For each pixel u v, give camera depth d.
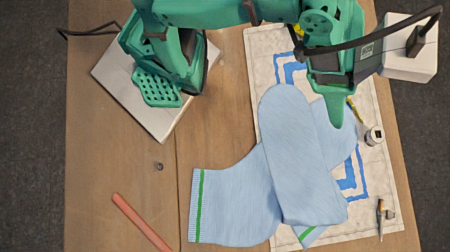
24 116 1.468
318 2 0.210
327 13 0.207
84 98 0.528
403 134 1.417
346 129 0.499
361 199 0.483
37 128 1.455
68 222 0.489
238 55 0.538
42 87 1.494
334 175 0.491
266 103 0.513
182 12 0.258
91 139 0.514
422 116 1.431
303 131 0.501
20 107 1.477
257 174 0.493
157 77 0.500
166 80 0.498
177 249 0.478
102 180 0.500
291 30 0.256
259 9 0.240
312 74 0.300
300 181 0.480
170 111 0.505
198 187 0.493
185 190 0.495
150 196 0.494
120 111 0.522
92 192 0.497
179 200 0.493
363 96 0.515
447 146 1.402
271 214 0.479
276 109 0.511
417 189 1.368
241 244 0.475
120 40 0.443
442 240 1.326
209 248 0.478
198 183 0.494
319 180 0.477
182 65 0.376
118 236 0.483
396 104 1.444
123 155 0.508
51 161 1.424
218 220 0.480
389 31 0.197
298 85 0.521
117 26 0.523
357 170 0.492
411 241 0.474
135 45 0.450
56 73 1.506
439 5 0.184
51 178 1.409
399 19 0.231
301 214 0.456
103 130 0.516
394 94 1.454
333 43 0.232
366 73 0.251
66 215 0.491
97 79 0.518
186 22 0.268
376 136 0.488
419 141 1.409
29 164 1.423
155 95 0.494
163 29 0.318
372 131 0.476
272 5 0.229
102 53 0.543
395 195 0.483
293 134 0.500
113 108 0.523
